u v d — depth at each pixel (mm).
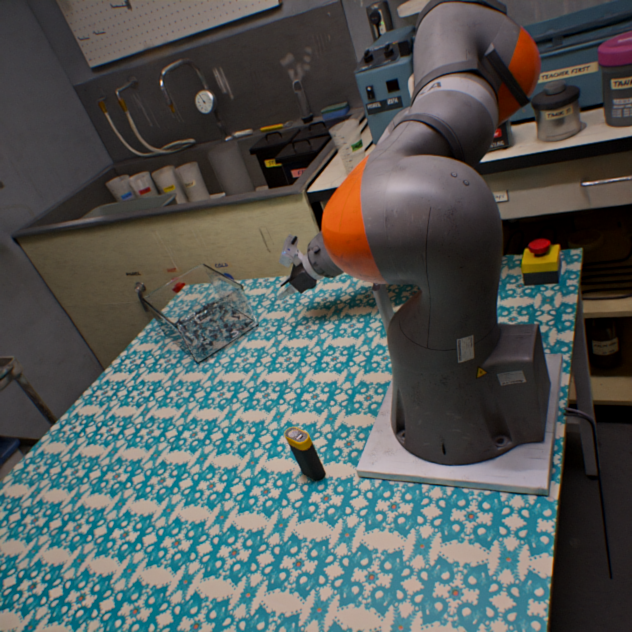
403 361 898
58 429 1416
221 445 1176
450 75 909
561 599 1451
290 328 1447
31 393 1639
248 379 1329
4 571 1092
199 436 1222
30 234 2110
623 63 1216
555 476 879
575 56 1360
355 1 1852
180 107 2296
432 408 908
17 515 1208
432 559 835
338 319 1409
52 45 2346
